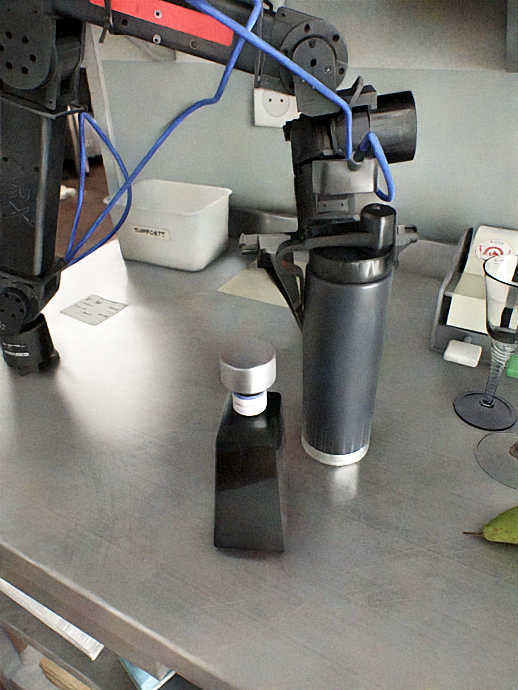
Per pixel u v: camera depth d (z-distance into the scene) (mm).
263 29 428
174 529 454
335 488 488
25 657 1014
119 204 856
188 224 823
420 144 771
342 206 466
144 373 647
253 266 896
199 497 483
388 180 386
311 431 500
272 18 425
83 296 821
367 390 462
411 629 378
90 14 431
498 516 433
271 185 927
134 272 889
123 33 441
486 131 721
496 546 432
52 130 496
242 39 420
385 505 470
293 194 915
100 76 986
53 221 572
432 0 675
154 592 406
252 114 876
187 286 840
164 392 614
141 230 870
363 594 401
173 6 425
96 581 415
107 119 1030
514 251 661
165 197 973
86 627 528
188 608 395
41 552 439
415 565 420
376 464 511
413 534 444
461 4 662
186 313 768
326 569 419
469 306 614
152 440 547
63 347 700
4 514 473
